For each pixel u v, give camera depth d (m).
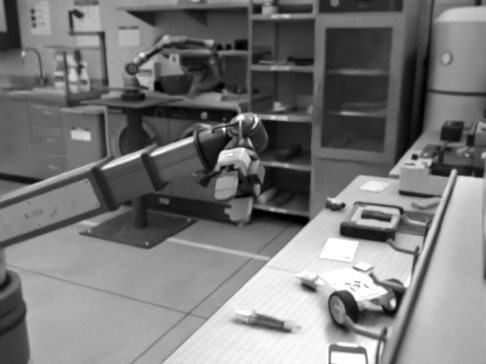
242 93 4.074
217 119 3.716
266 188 4.207
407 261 1.197
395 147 3.185
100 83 4.845
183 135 3.826
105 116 4.164
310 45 3.891
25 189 1.131
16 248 3.450
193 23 4.283
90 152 4.255
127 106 3.291
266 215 4.095
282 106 3.781
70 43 4.914
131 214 4.078
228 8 3.846
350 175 3.366
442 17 3.056
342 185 3.406
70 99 4.406
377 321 0.943
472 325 0.318
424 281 0.375
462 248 0.434
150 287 2.909
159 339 2.406
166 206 4.120
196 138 1.044
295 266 1.170
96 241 3.569
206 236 3.660
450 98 3.049
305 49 3.915
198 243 3.534
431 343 0.299
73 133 4.287
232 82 4.254
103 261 3.249
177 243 3.535
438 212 0.500
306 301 1.014
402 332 0.304
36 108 4.568
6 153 4.883
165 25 4.406
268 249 3.435
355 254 1.236
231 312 0.974
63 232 3.735
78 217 1.093
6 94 4.662
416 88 3.627
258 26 4.038
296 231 3.755
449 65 3.019
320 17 3.184
